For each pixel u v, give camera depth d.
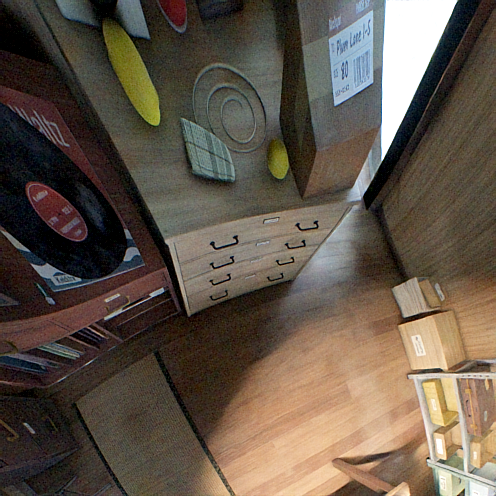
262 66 0.502
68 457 1.148
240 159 0.511
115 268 0.594
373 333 1.645
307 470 1.704
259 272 1.053
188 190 0.489
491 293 1.107
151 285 0.718
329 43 0.449
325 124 0.468
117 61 0.406
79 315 0.635
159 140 0.460
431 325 1.388
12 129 0.509
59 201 0.535
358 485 1.884
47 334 0.641
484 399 1.344
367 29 0.469
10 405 0.811
